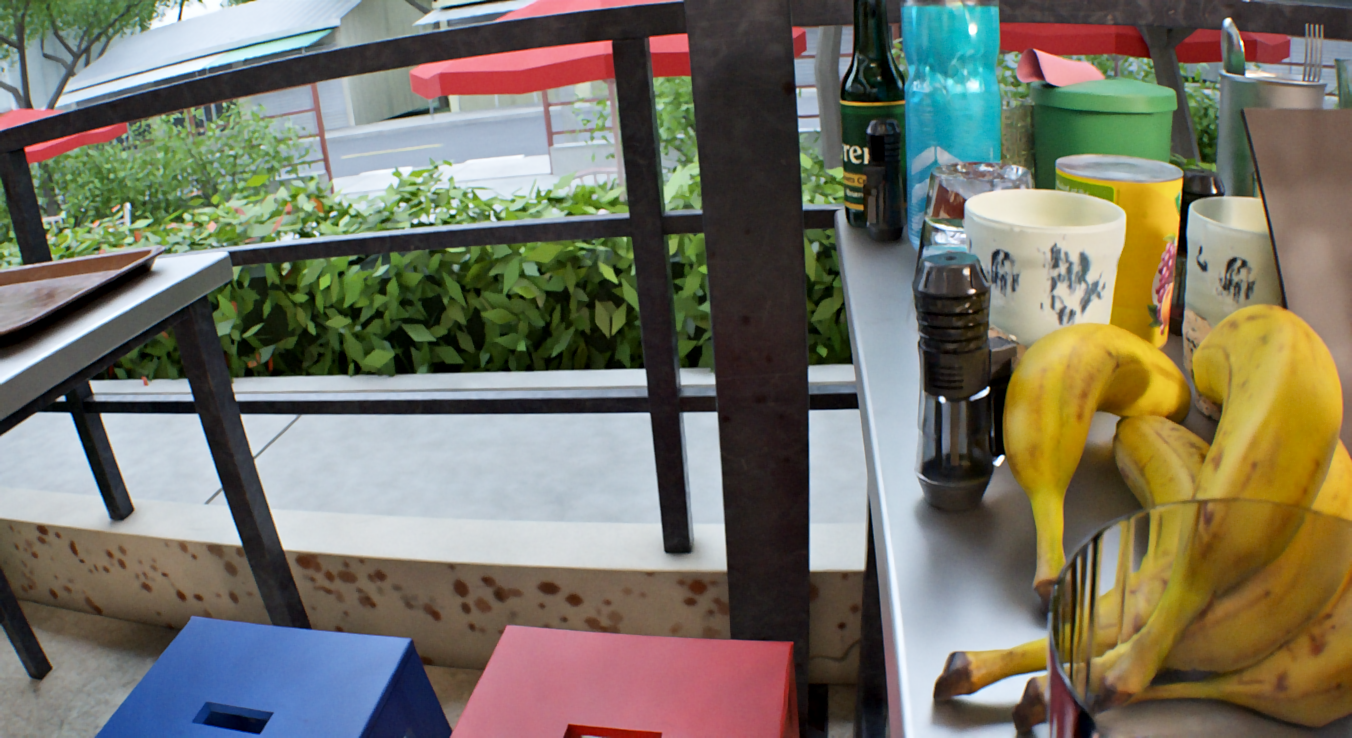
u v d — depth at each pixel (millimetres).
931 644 261
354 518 1387
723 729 613
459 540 1304
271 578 1054
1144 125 577
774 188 827
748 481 962
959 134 563
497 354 2416
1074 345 300
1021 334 361
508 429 2161
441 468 2000
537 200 2898
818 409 1106
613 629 1251
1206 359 258
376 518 1383
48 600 1529
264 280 2593
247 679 695
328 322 2336
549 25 960
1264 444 178
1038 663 227
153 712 652
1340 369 286
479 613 1285
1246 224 367
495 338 2403
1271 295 315
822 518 1659
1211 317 342
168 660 719
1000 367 319
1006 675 229
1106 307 355
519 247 2383
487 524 1341
